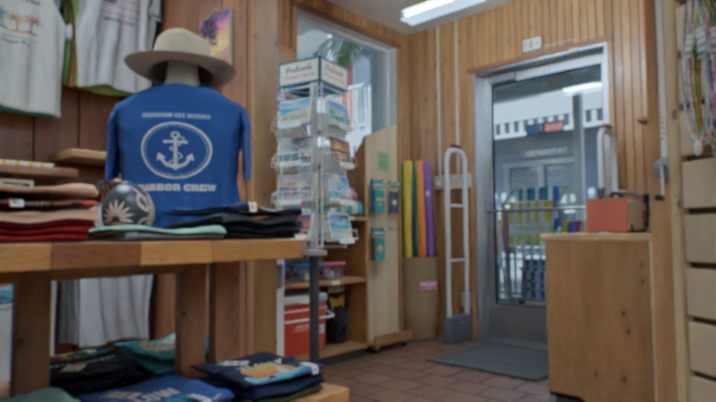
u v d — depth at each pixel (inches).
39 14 95.86
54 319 95.78
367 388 114.00
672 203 31.34
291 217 54.94
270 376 52.03
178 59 62.06
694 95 27.78
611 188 142.21
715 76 26.26
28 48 94.17
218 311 61.05
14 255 34.15
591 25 147.71
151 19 112.11
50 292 48.48
